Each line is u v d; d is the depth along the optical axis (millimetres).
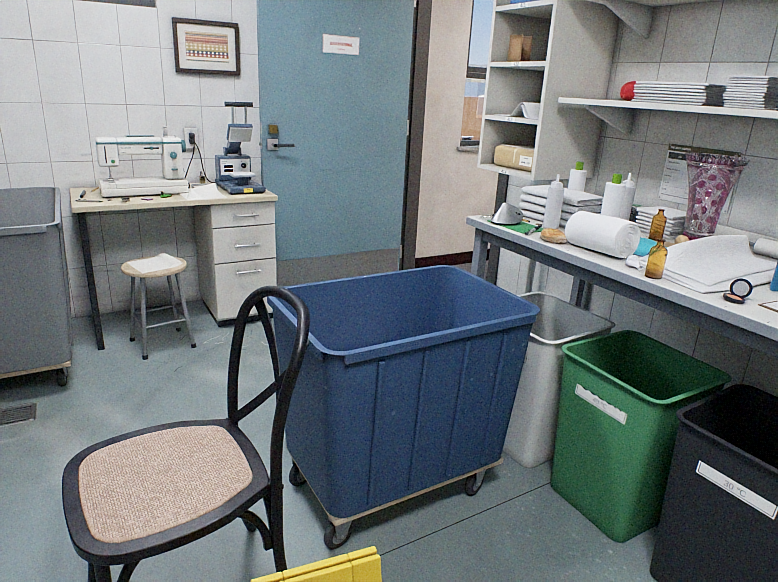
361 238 3734
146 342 2717
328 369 1386
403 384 1502
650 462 1619
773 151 1767
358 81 3357
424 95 3667
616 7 1953
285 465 2030
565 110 2196
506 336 1630
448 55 3842
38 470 1925
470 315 1998
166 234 3267
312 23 3103
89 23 2735
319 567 876
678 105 1699
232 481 1243
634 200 2243
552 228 1935
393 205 3778
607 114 2106
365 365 1406
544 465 2105
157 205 2691
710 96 1698
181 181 2867
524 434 2044
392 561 1639
